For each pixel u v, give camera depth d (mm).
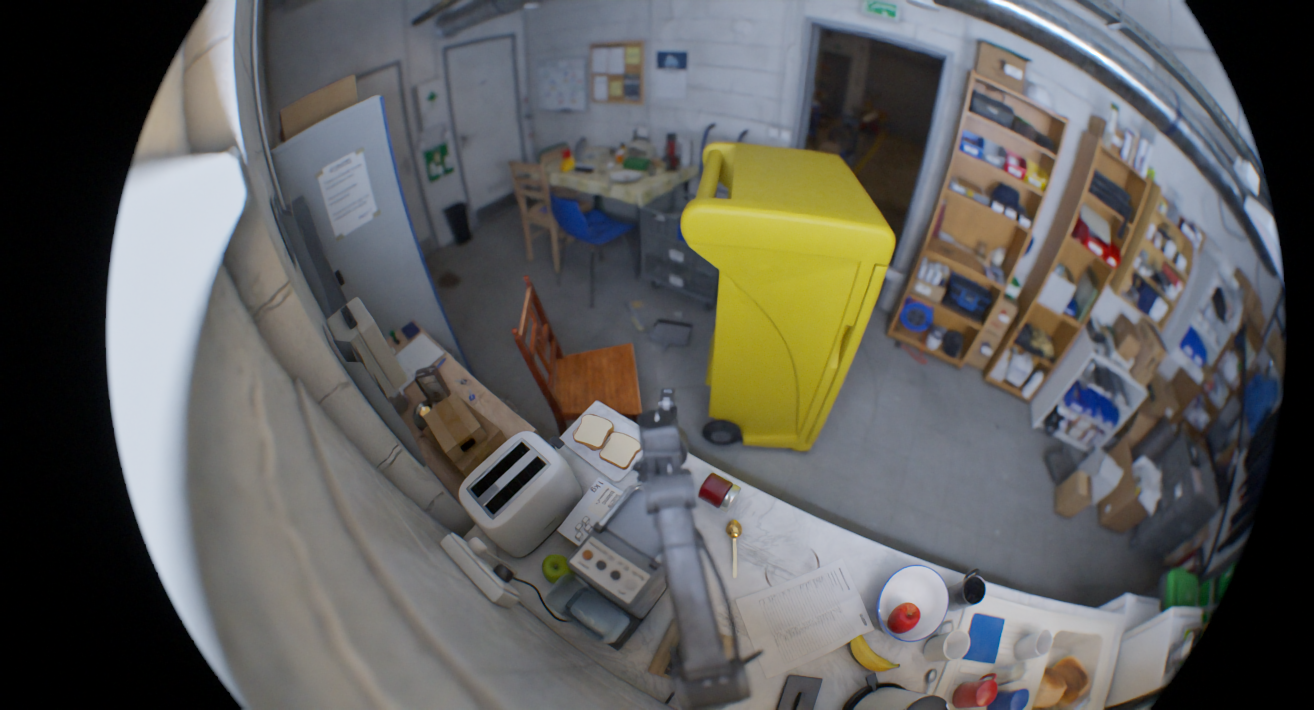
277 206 441
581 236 2488
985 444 1952
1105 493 1329
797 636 641
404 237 1270
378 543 250
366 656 94
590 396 1638
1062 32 558
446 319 1642
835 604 692
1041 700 300
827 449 1984
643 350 2484
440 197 3159
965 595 642
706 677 296
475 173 3414
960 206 2087
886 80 8323
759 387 1694
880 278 1211
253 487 102
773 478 1857
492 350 2410
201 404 75
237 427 119
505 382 2219
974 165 1869
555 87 3249
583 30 2696
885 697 430
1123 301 1396
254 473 114
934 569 727
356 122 841
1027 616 540
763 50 2186
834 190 1290
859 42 8016
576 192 3249
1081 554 1203
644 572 550
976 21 1276
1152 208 882
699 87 2613
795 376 1624
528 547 733
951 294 2236
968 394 2268
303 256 559
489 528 628
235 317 190
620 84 2904
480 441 918
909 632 594
